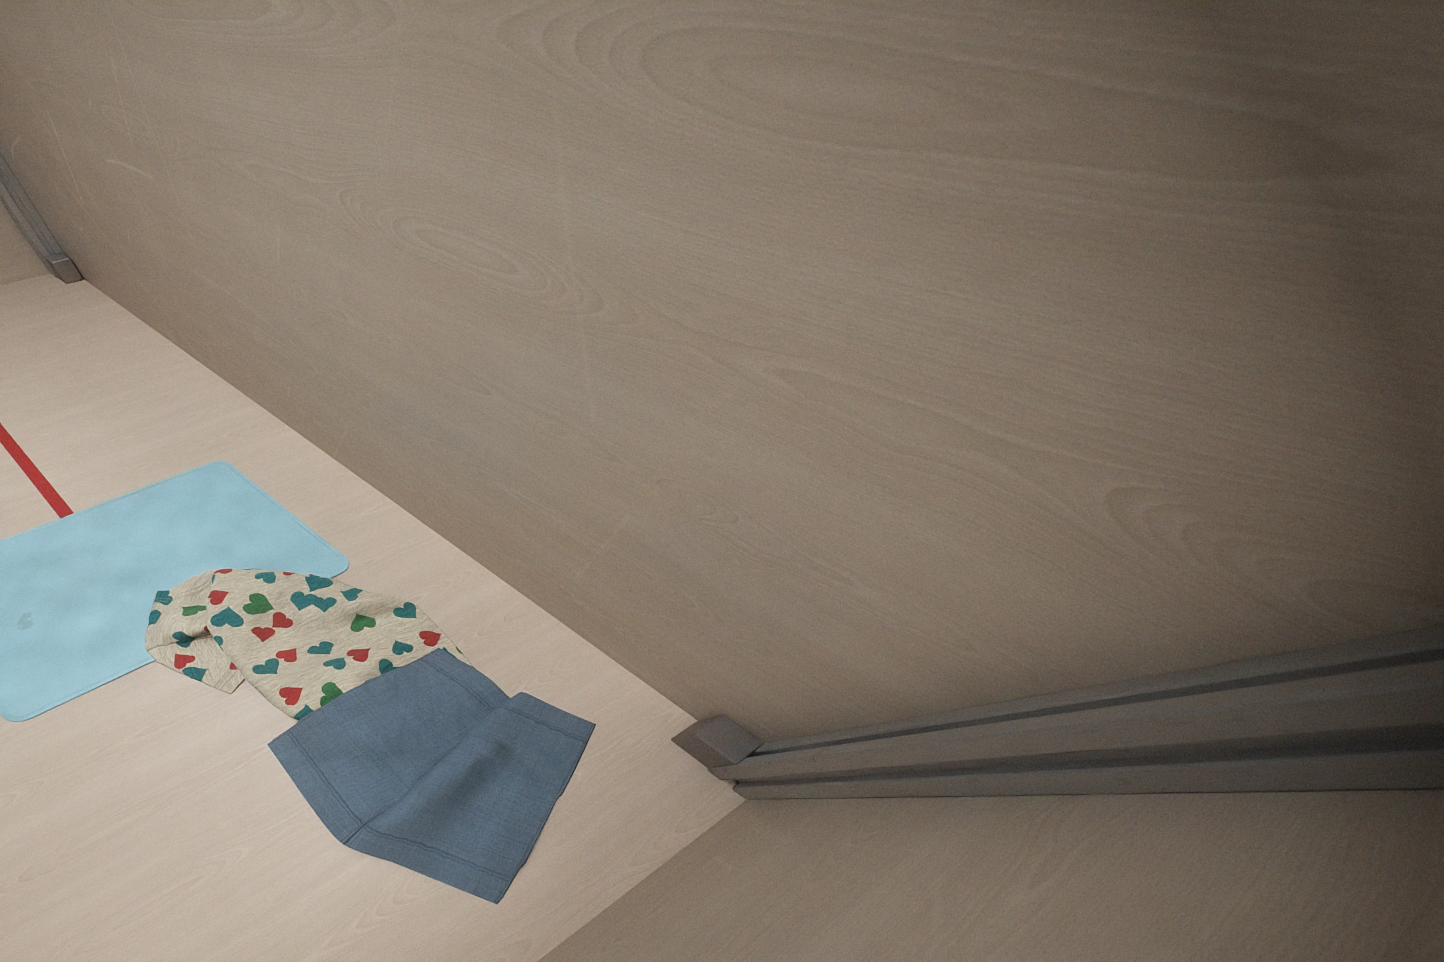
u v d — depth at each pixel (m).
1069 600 0.163
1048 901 0.143
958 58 0.111
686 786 0.354
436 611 0.442
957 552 0.177
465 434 0.345
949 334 0.141
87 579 0.469
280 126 0.273
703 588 0.280
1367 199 0.091
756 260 0.162
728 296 0.174
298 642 0.415
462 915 0.314
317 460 0.560
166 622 0.420
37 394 0.645
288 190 0.304
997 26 0.105
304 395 0.499
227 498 0.526
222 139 0.317
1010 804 0.190
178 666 0.414
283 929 0.312
